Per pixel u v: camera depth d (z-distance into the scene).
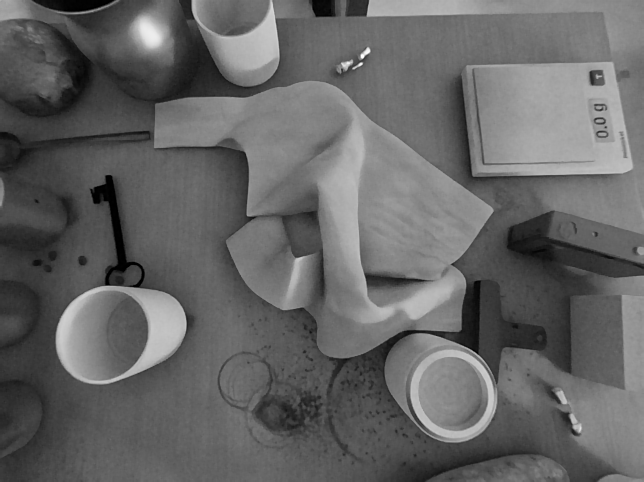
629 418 0.339
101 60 0.326
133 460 0.331
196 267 0.363
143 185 0.378
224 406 0.340
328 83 0.400
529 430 0.337
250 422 0.337
